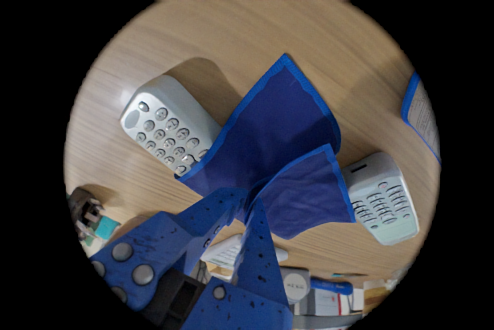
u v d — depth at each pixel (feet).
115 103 0.366
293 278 1.007
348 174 0.385
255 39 0.251
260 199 0.351
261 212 0.315
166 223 0.186
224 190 0.330
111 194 0.711
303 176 0.356
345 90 0.286
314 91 0.293
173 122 0.291
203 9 0.226
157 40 0.264
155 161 0.495
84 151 0.517
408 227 0.443
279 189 0.383
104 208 0.796
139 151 0.474
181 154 0.345
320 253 0.841
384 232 0.474
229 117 0.326
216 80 0.307
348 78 0.271
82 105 0.377
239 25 0.239
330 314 4.375
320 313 4.206
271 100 0.317
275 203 0.416
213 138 0.332
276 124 0.348
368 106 0.298
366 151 0.369
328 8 0.205
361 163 0.374
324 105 0.307
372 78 0.263
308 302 1.414
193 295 0.168
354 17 0.204
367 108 0.301
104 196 0.744
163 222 0.186
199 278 9.551
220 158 0.338
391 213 0.403
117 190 0.671
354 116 0.317
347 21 0.212
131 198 0.699
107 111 0.385
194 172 0.356
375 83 0.267
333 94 0.295
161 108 0.275
